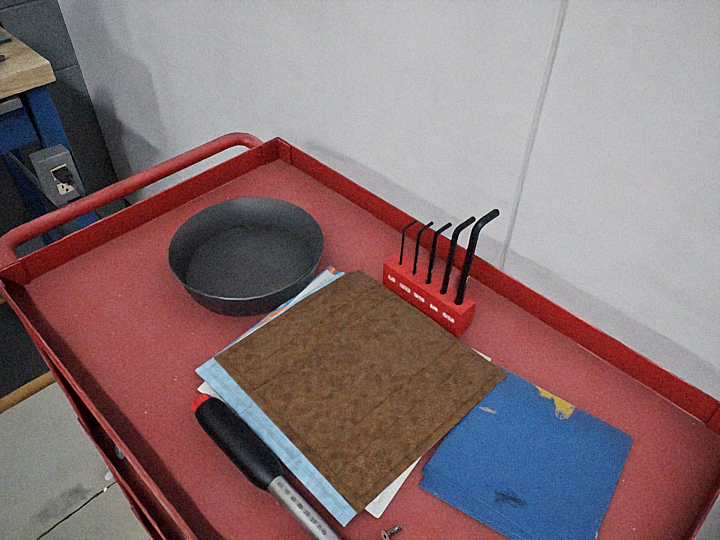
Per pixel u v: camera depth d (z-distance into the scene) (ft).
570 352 2.368
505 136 2.571
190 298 2.569
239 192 3.128
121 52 5.092
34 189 6.064
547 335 2.432
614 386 2.251
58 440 5.143
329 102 3.346
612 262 2.492
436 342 2.341
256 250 2.782
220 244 2.811
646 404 2.194
